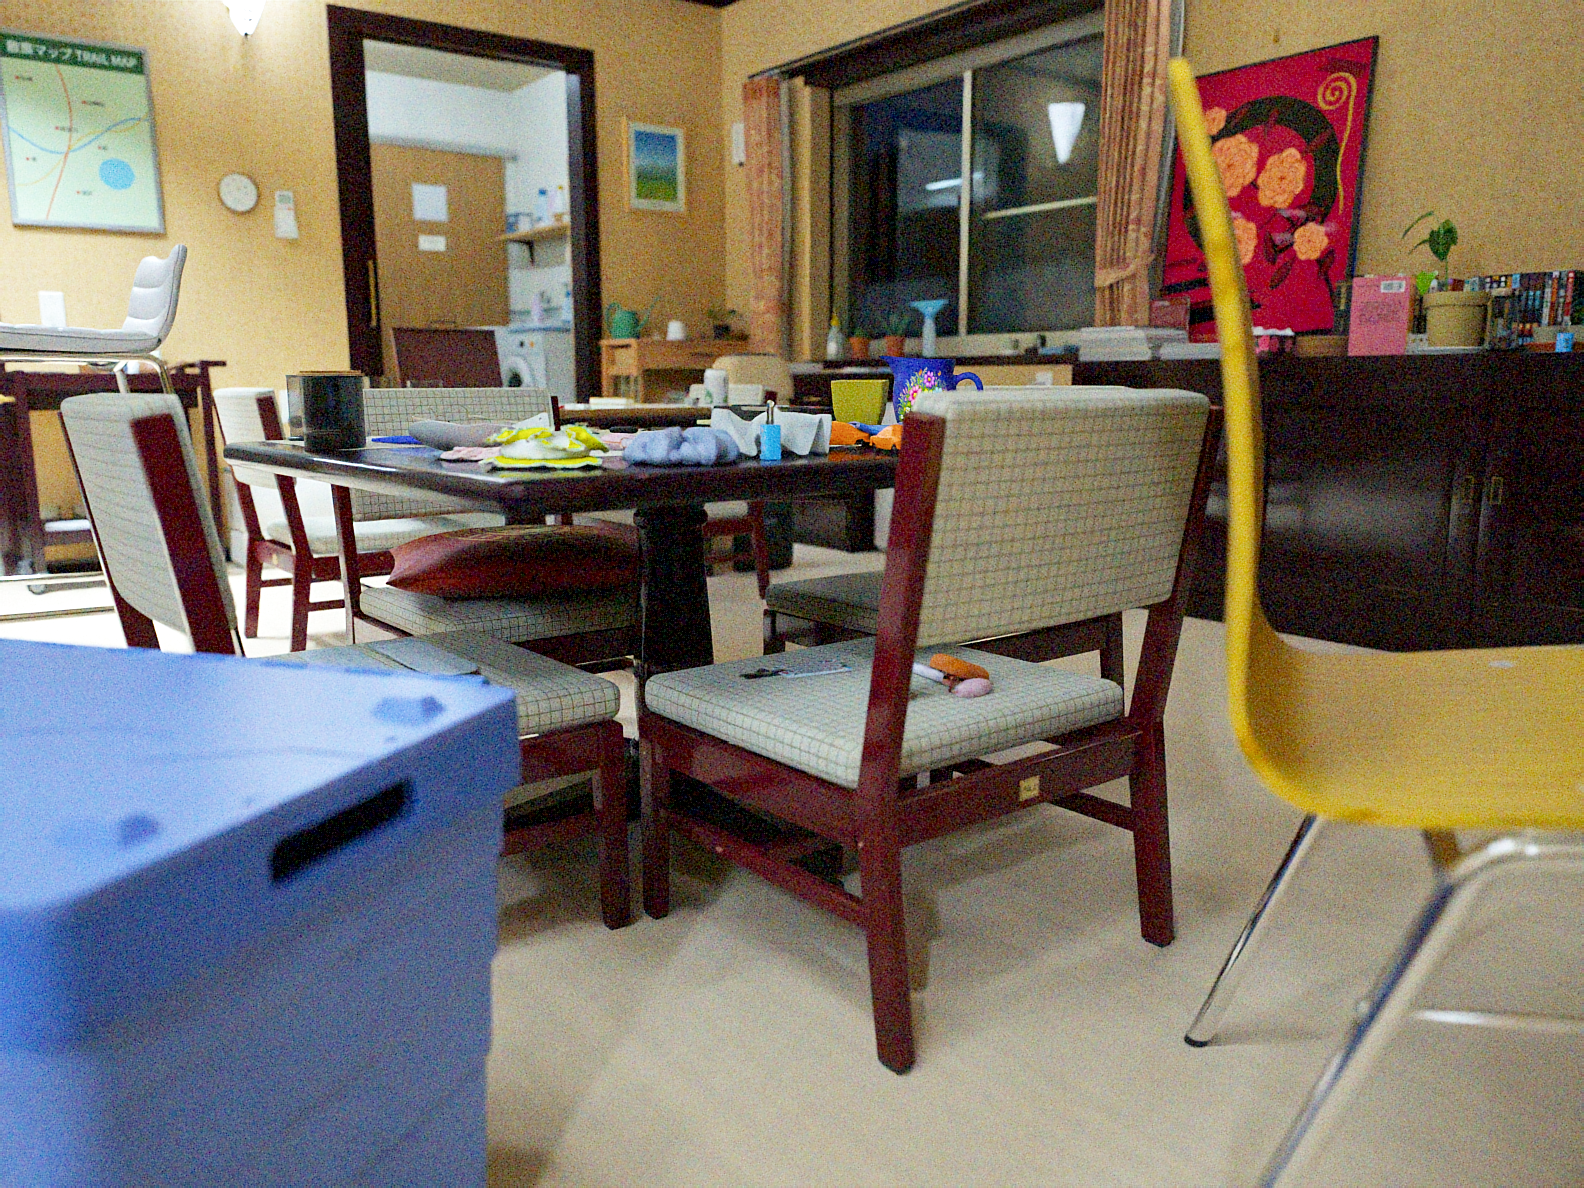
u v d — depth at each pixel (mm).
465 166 7199
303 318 4658
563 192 6850
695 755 1405
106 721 799
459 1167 873
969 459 1089
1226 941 1462
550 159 7050
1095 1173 1035
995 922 1516
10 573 4187
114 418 1145
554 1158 1059
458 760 801
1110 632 2090
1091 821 1861
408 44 4839
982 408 1080
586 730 1435
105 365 2386
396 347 3630
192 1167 619
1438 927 674
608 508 1172
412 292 7112
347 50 4614
